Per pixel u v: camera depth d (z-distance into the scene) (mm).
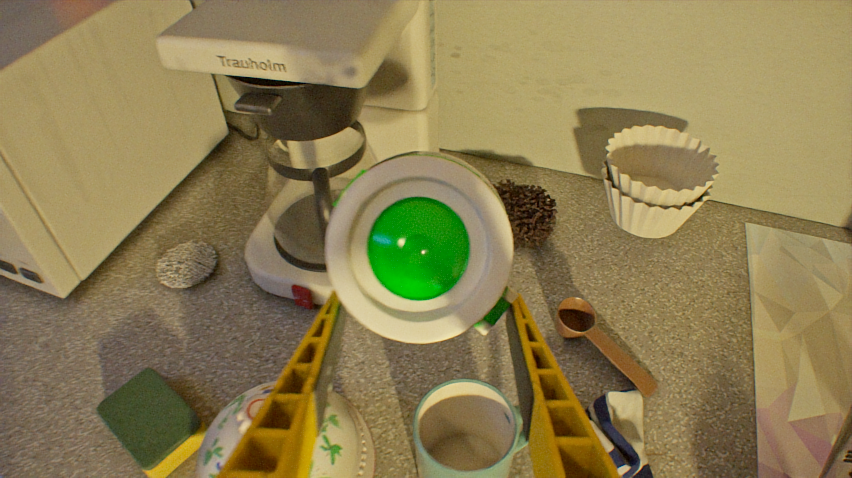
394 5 481
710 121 676
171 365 590
